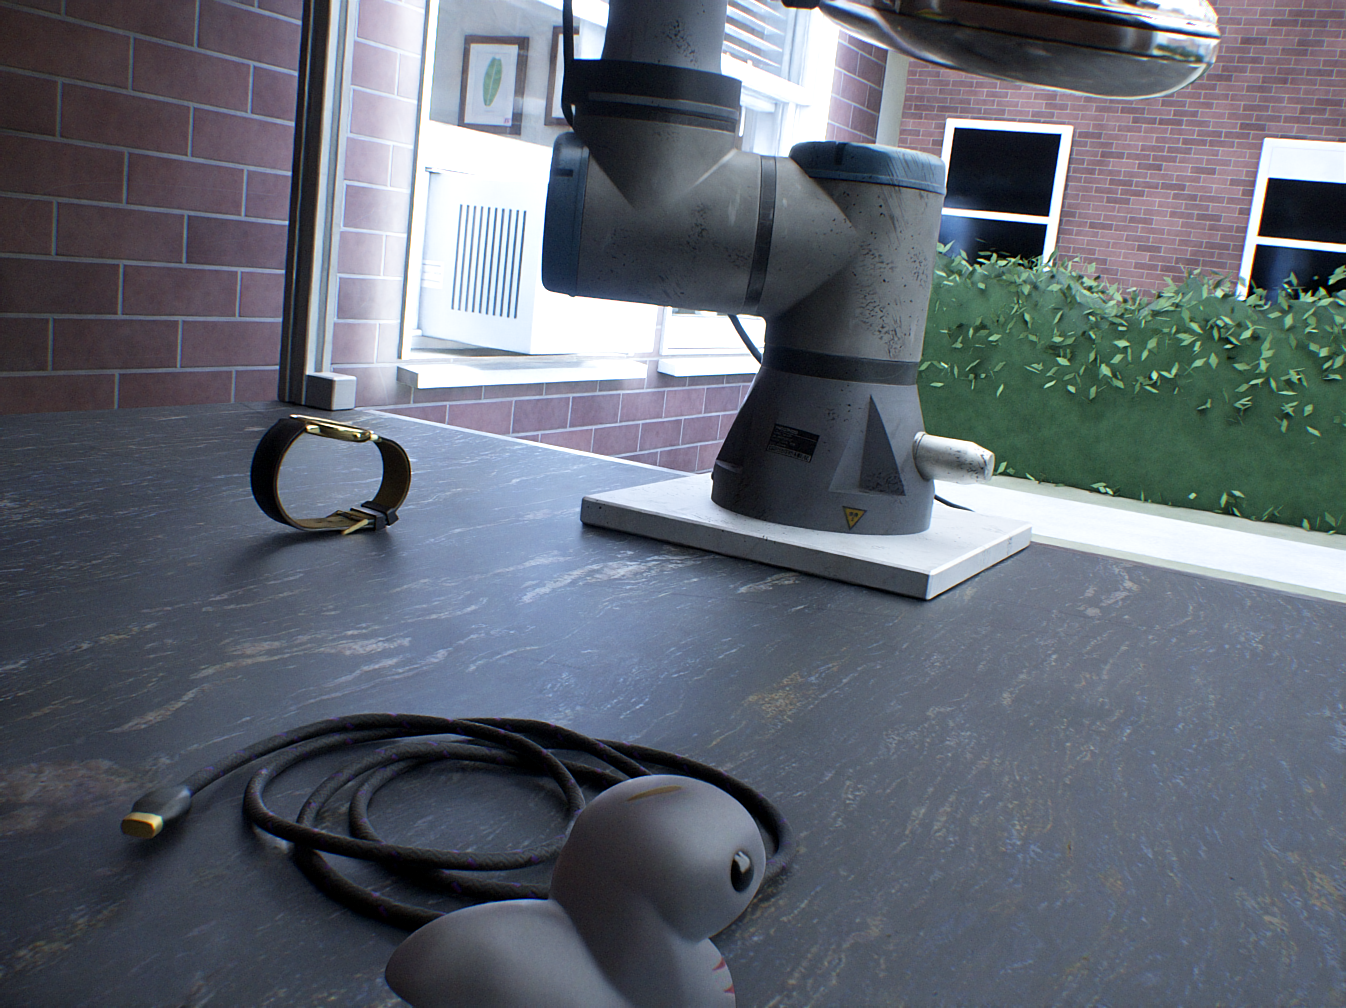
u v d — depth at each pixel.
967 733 0.464
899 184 0.706
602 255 0.711
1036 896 0.342
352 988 0.266
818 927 0.313
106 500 0.665
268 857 0.316
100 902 0.287
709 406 3.490
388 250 2.286
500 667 0.477
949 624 0.613
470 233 2.477
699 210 0.705
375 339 2.300
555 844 0.330
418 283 2.523
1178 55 0.241
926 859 0.357
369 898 0.294
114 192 1.783
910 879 0.344
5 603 0.483
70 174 1.719
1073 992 0.296
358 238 2.216
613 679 0.479
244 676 0.437
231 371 2.025
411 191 2.308
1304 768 0.467
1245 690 0.559
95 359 1.806
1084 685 0.539
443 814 0.351
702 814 0.229
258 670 0.445
